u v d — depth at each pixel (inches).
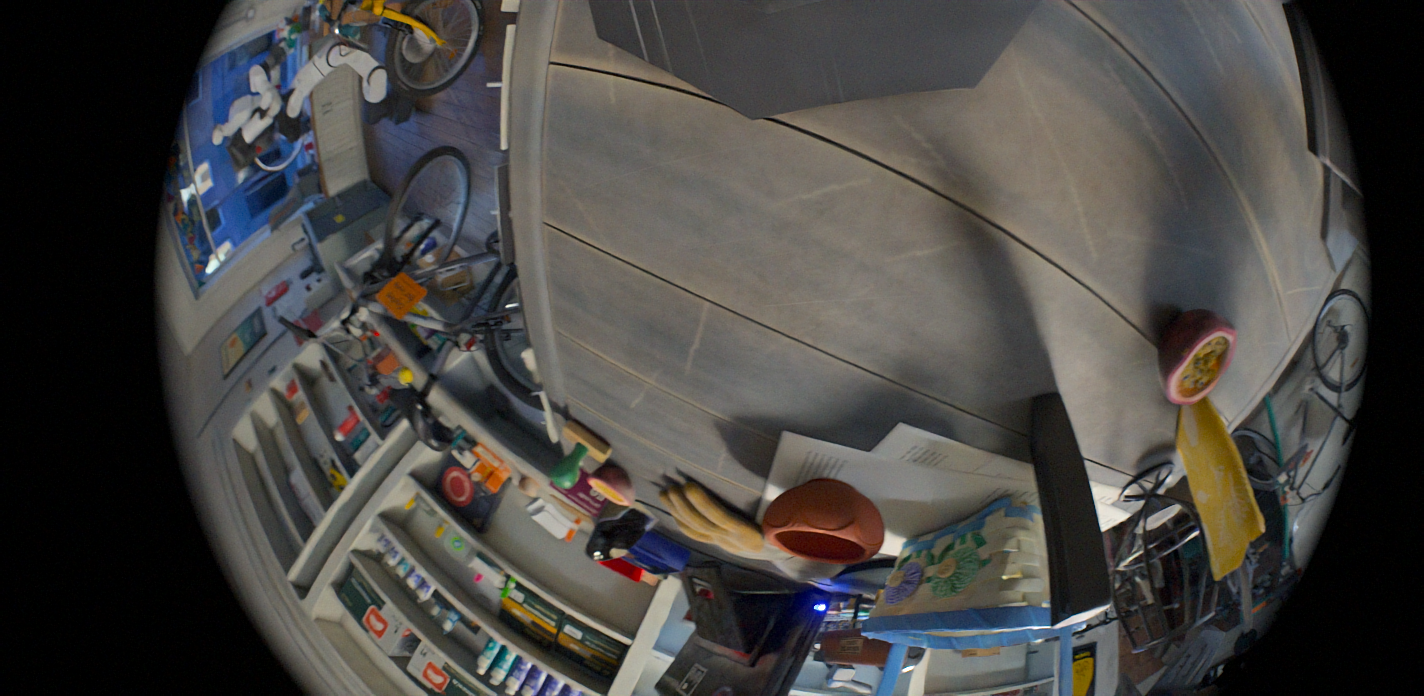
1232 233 2.74
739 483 12.05
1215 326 2.85
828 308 6.86
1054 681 25.79
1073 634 27.45
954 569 7.17
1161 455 5.95
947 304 6.04
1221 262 3.14
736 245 6.70
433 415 24.78
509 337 36.73
